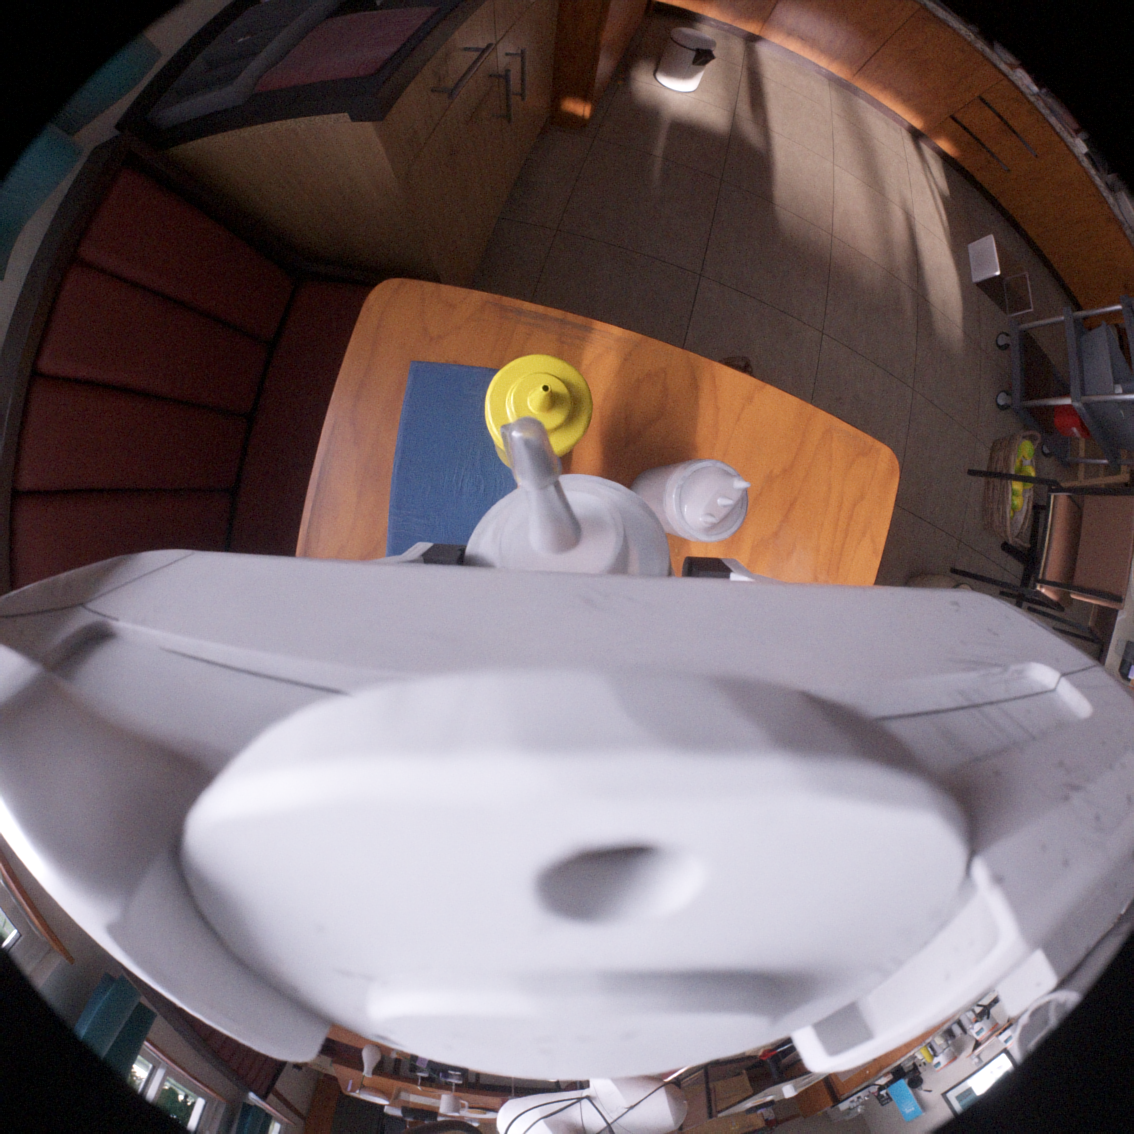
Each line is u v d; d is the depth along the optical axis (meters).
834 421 0.513
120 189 0.218
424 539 0.501
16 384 0.201
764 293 1.189
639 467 0.508
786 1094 0.994
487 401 0.277
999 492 1.234
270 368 0.729
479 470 0.495
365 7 0.220
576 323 0.478
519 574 0.071
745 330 1.206
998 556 1.396
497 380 0.275
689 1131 1.382
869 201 1.134
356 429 0.480
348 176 0.439
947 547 1.363
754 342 1.213
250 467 0.752
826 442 0.516
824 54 0.812
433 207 0.615
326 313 0.718
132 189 0.237
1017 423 1.313
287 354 0.724
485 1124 1.408
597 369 0.488
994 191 0.980
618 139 1.073
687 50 0.790
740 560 0.531
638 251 1.151
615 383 0.492
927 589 0.073
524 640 0.051
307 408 0.745
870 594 0.068
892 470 0.528
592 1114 0.247
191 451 0.601
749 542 0.529
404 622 0.053
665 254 1.156
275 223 0.570
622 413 0.497
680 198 1.124
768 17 0.720
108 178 0.182
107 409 0.386
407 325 0.466
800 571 0.539
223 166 0.355
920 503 1.327
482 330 0.473
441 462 0.490
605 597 0.064
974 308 1.220
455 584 0.066
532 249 1.134
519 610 0.058
